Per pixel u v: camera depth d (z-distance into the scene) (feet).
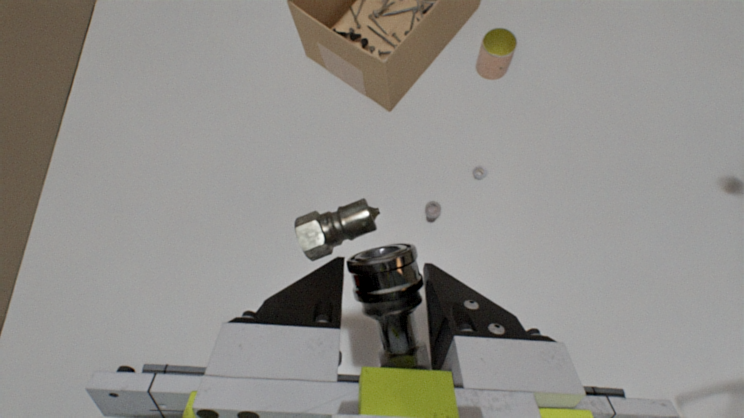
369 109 1.797
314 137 1.785
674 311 1.461
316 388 0.409
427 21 1.512
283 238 1.672
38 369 1.620
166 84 1.934
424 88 1.799
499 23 1.854
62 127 1.923
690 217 1.544
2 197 1.668
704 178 1.579
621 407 0.465
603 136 1.663
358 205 0.675
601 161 1.635
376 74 1.556
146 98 1.923
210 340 1.587
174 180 1.792
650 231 1.544
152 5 2.074
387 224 1.647
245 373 0.417
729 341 1.419
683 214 1.550
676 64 1.718
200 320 1.612
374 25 1.907
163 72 1.955
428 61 1.779
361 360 1.515
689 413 1.372
